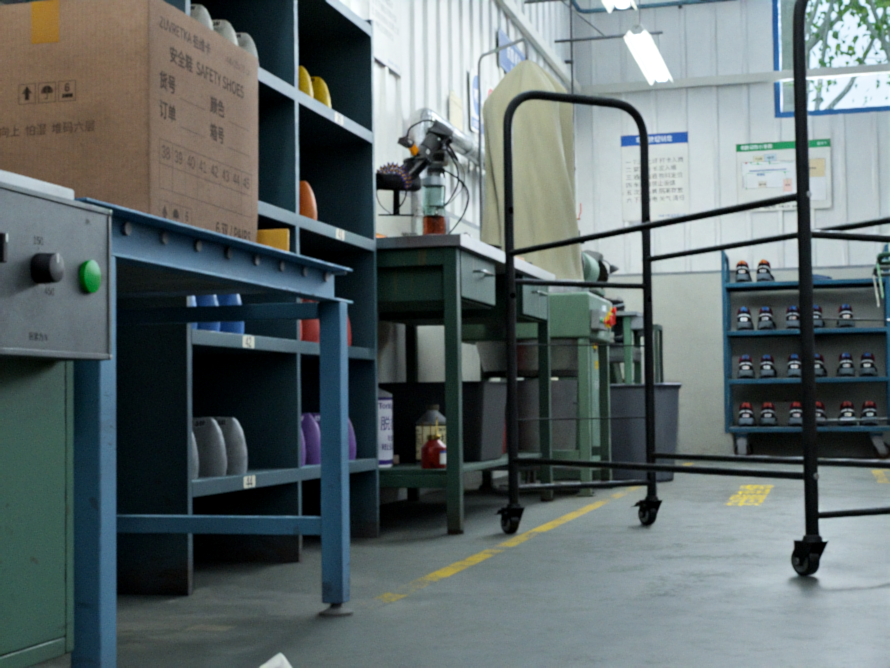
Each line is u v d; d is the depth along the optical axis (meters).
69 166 2.150
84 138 2.146
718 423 9.157
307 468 3.372
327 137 3.829
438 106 6.160
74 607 1.647
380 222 5.277
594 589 2.751
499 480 6.716
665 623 2.317
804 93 2.932
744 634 2.197
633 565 3.146
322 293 2.486
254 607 2.567
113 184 2.129
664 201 9.311
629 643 2.129
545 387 5.248
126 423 2.788
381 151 5.371
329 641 2.185
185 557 2.742
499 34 7.287
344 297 3.928
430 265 4.030
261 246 2.132
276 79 3.247
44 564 1.543
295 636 2.237
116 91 2.136
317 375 3.940
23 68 2.179
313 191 3.967
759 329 8.735
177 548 2.747
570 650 2.076
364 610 2.510
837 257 9.019
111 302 1.578
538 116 5.721
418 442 4.332
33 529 1.524
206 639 2.219
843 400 8.953
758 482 6.264
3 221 1.378
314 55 3.984
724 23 9.277
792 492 5.555
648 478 4.166
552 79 5.842
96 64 2.148
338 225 3.942
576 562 3.220
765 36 9.202
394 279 4.082
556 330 5.530
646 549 3.483
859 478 6.471
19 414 1.503
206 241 2.028
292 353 3.331
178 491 2.752
